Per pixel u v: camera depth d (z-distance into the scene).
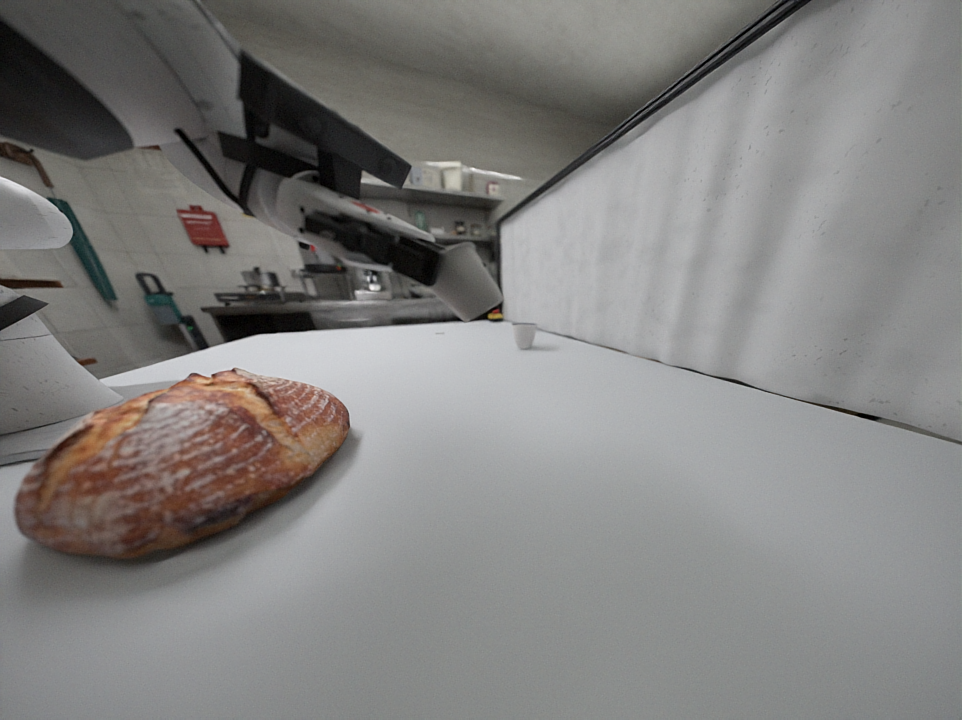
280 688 0.111
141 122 0.170
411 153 1.761
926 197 0.269
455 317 1.734
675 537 0.174
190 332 1.626
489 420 0.338
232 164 0.202
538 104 1.936
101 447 0.171
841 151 0.313
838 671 0.112
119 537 0.152
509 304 1.406
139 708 0.106
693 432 0.300
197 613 0.138
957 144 0.251
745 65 0.378
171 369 0.608
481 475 0.237
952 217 0.261
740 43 0.360
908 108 0.267
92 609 0.140
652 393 0.414
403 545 0.173
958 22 0.239
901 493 0.207
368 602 0.141
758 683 0.110
